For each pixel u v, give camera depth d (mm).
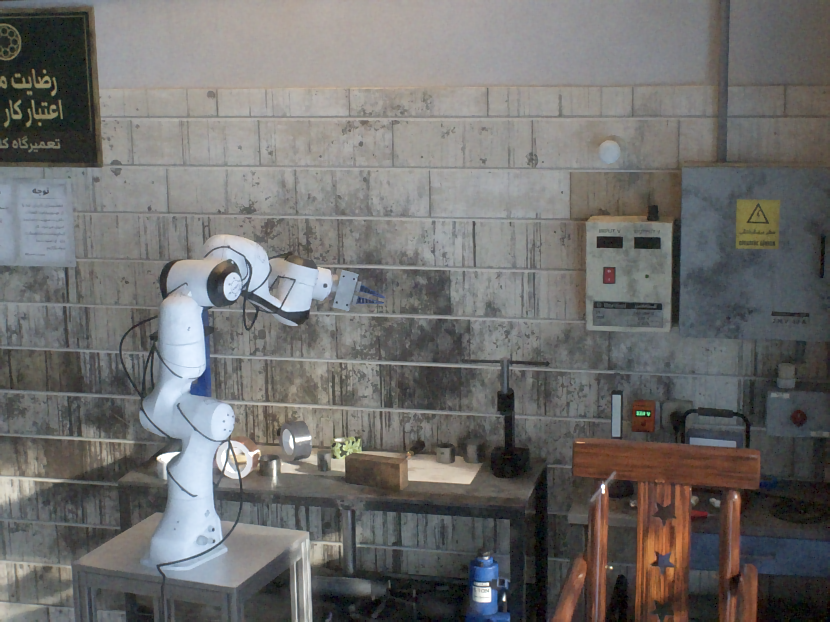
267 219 4345
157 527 3589
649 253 3959
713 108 3973
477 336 4256
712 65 3972
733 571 3455
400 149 4206
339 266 4318
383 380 4352
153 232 4441
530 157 4120
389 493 3970
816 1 3877
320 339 4376
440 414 4329
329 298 4037
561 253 4150
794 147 3942
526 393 4253
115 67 4391
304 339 4389
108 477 4638
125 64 4382
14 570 4788
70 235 4505
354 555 4268
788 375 3979
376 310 4316
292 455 4241
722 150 3958
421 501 3916
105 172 4442
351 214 4279
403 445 4376
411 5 4140
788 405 3972
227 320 4437
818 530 3719
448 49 4138
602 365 4183
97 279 4516
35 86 4437
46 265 4544
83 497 4674
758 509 3879
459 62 4137
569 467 4264
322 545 4503
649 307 3987
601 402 4204
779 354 4056
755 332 3930
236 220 4369
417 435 4360
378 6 4163
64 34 4382
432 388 4320
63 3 4392
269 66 4274
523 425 4274
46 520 4723
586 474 3526
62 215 4497
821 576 3745
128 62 4378
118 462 4620
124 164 4422
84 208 4482
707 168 3879
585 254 4022
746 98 3948
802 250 3859
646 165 4046
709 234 3910
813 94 3904
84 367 4585
